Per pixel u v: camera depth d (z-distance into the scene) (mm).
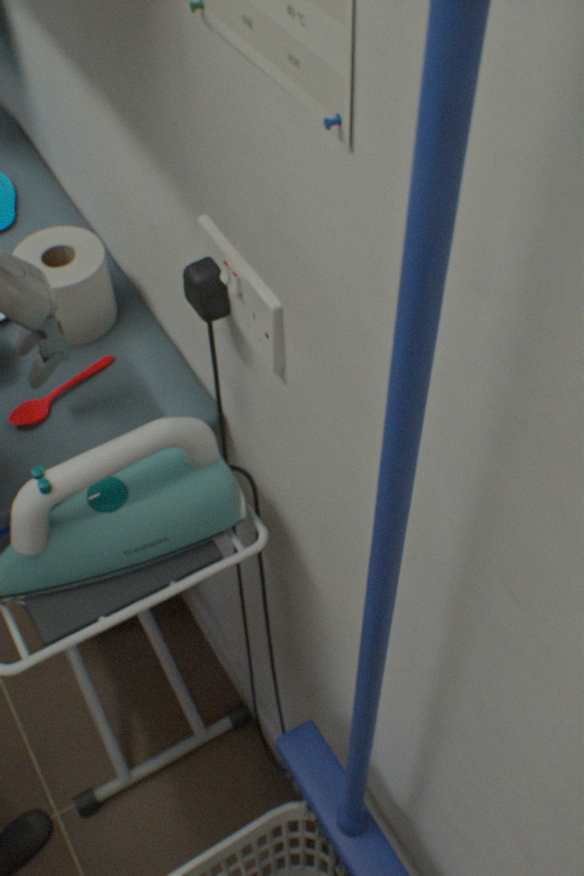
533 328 495
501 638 689
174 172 909
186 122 824
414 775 1035
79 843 1642
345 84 556
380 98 534
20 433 1084
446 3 344
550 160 430
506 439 566
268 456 1025
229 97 720
